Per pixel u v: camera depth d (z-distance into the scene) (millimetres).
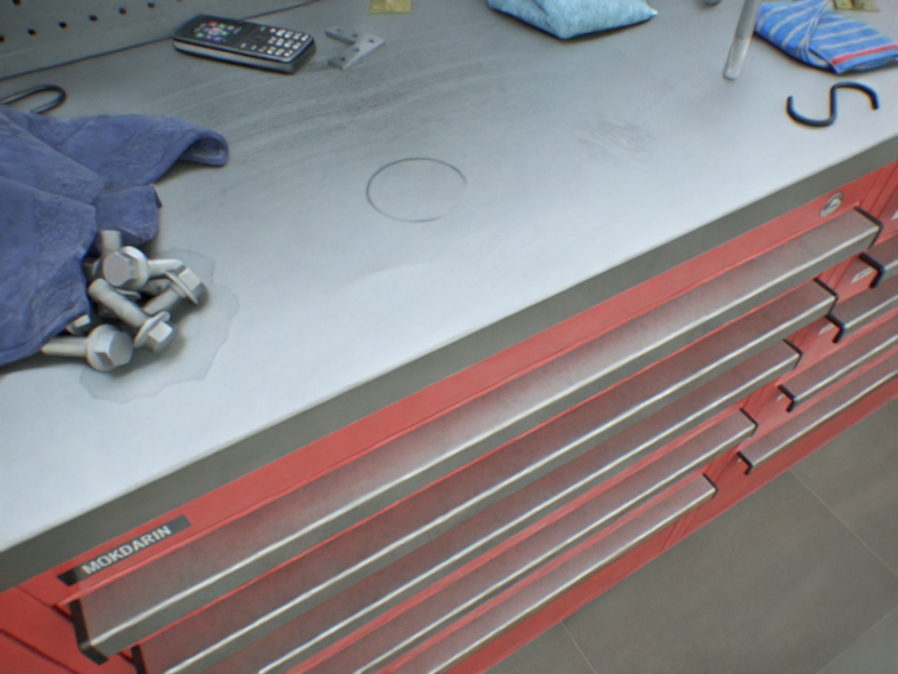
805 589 1272
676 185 507
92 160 499
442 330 414
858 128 557
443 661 844
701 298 546
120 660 465
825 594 1267
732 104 579
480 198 496
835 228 602
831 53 611
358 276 444
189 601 400
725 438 849
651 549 1201
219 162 511
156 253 456
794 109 575
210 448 361
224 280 441
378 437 448
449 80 601
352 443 436
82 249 403
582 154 531
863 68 613
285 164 521
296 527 420
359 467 447
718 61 625
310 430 394
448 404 468
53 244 421
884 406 1539
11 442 362
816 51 619
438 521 523
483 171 517
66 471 351
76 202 434
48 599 377
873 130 555
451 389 456
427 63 619
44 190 453
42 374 391
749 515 1367
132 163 502
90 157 499
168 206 488
